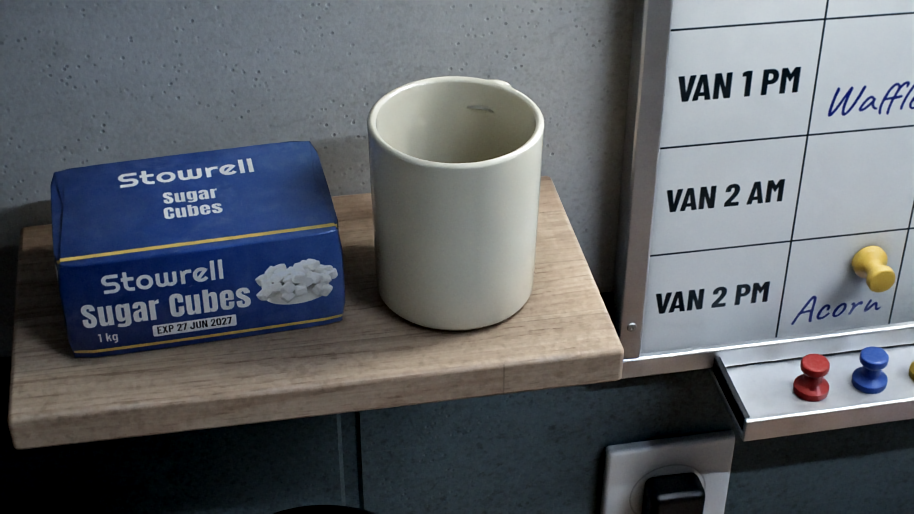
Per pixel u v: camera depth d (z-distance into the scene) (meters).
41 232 0.800
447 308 0.727
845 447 1.029
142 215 0.719
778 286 0.914
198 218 0.718
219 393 0.701
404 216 0.703
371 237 0.800
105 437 0.700
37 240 0.794
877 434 1.028
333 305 0.734
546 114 0.831
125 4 0.747
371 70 0.795
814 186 0.876
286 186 0.741
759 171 0.862
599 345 0.732
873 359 0.913
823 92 0.840
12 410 0.689
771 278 0.910
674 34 0.800
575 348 0.730
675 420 0.983
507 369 0.723
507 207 0.701
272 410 0.710
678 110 0.828
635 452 0.979
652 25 0.789
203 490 0.940
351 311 0.750
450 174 0.681
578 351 0.728
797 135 0.853
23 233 0.799
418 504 0.982
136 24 0.755
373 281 0.770
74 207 0.724
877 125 0.860
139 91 0.776
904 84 0.847
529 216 0.719
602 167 0.859
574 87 0.825
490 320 0.736
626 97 0.835
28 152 0.784
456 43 0.796
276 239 0.705
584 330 0.741
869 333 0.945
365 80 0.798
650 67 0.804
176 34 0.762
